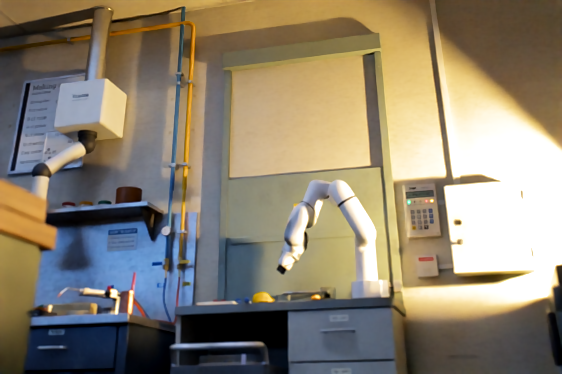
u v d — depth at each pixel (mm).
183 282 3178
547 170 3008
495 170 3065
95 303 3241
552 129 3084
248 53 3615
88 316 2601
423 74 3365
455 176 3082
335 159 3280
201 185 3396
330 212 3151
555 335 2445
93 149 3515
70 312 2673
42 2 3828
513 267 2769
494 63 3297
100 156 3621
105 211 3309
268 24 3731
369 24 3571
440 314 2853
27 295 1465
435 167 3140
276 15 3745
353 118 3353
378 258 3003
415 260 2977
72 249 3399
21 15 3952
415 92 3333
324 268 3042
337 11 3657
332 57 3518
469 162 3111
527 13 3373
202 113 3582
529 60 3260
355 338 2575
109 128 3513
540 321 2748
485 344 2761
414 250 2997
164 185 3448
